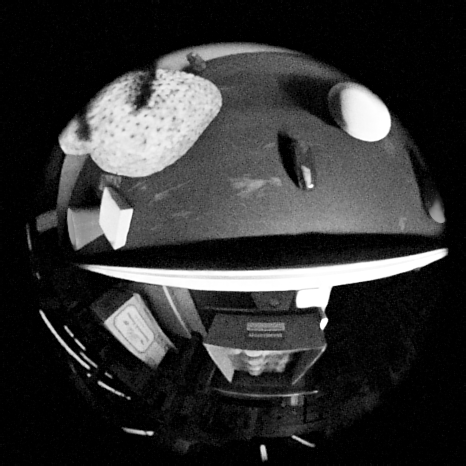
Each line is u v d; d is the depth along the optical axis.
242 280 0.131
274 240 0.144
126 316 0.374
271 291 0.365
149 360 0.404
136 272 0.172
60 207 0.232
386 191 0.078
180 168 0.133
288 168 0.111
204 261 0.169
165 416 0.184
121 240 0.186
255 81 0.059
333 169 0.097
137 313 0.437
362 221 0.107
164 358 0.574
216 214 0.147
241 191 0.132
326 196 0.112
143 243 0.190
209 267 0.149
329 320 1.098
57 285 2.230
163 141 0.062
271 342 0.231
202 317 0.630
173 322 0.621
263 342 0.235
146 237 0.183
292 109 0.076
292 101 0.069
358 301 0.943
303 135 0.090
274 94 0.068
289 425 2.040
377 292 0.843
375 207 0.094
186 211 0.153
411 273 0.390
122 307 0.366
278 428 2.029
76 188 0.206
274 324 0.278
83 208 0.132
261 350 0.216
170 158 0.086
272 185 0.122
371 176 0.081
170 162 0.097
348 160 0.085
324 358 1.369
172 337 1.982
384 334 1.015
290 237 0.139
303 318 0.274
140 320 0.443
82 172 0.170
